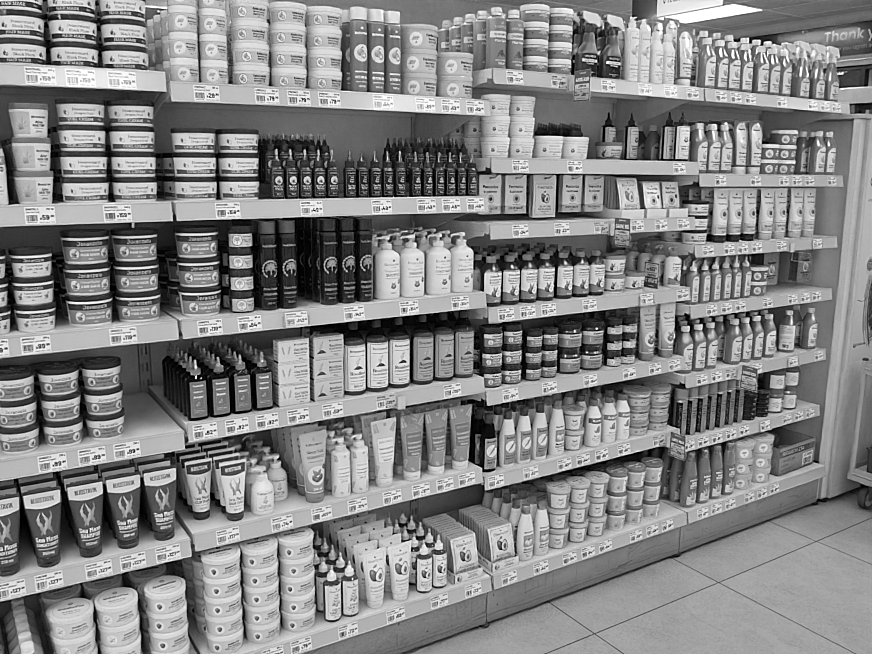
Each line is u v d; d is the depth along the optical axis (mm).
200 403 1978
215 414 2004
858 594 2743
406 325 2368
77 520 1875
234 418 2011
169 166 1969
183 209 1854
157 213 1823
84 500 1881
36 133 1688
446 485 2405
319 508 2187
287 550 2130
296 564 2138
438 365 2358
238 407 2035
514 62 2310
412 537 2531
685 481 2989
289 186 2010
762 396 3246
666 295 2786
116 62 1753
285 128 2383
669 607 2667
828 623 2566
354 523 2499
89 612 1870
